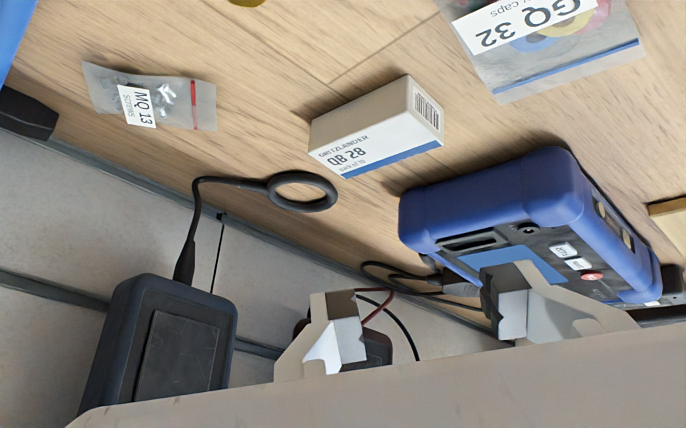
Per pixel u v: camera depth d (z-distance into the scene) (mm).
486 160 332
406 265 508
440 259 380
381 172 361
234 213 450
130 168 401
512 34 212
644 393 104
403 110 263
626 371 109
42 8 261
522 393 109
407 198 364
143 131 351
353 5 236
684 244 378
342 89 288
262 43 264
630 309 466
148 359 301
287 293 472
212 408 123
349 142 291
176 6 249
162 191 429
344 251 496
